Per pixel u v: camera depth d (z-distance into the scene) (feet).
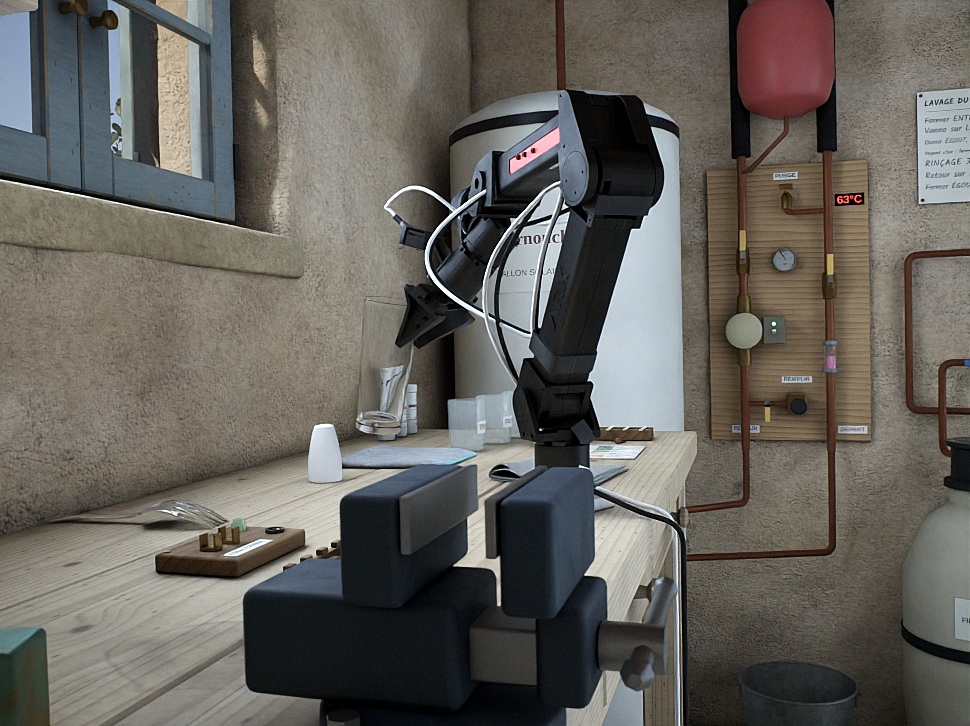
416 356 7.088
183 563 2.448
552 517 1.211
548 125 3.106
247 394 4.677
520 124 6.447
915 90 7.420
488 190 3.534
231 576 2.407
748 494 7.688
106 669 1.750
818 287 7.624
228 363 4.499
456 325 3.956
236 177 5.075
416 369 7.082
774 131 7.779
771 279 7.733
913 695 6.756
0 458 3.097
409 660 1.324
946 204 7.376
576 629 1.267
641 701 6.564
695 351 7.995
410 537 1.266
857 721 7.706
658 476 3.954
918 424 7.503
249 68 5.158
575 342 3.110
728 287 7.838
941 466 7.479
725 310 7.851
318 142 5.512
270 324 4.929
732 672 8.039
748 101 7.253
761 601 7.916
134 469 3.736
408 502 1.265
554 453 3.180
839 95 7.626
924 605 6.611
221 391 4.416
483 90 8.516
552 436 3.187
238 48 5.180
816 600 7.803
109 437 3.639
